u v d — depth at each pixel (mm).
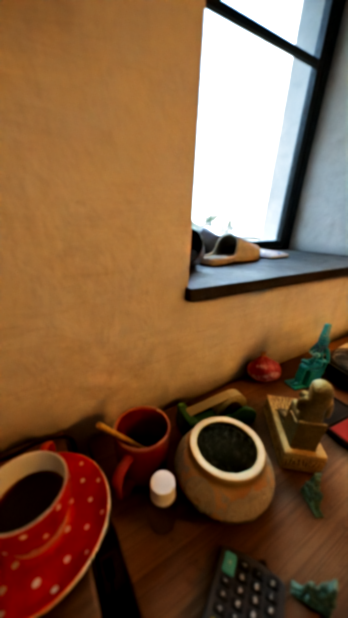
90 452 399
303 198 979
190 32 272
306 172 949
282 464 373
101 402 416
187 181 338
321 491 345
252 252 700
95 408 414
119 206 306
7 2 200
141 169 302
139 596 245
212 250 740
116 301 355
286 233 1038
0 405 328
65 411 386
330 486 352
